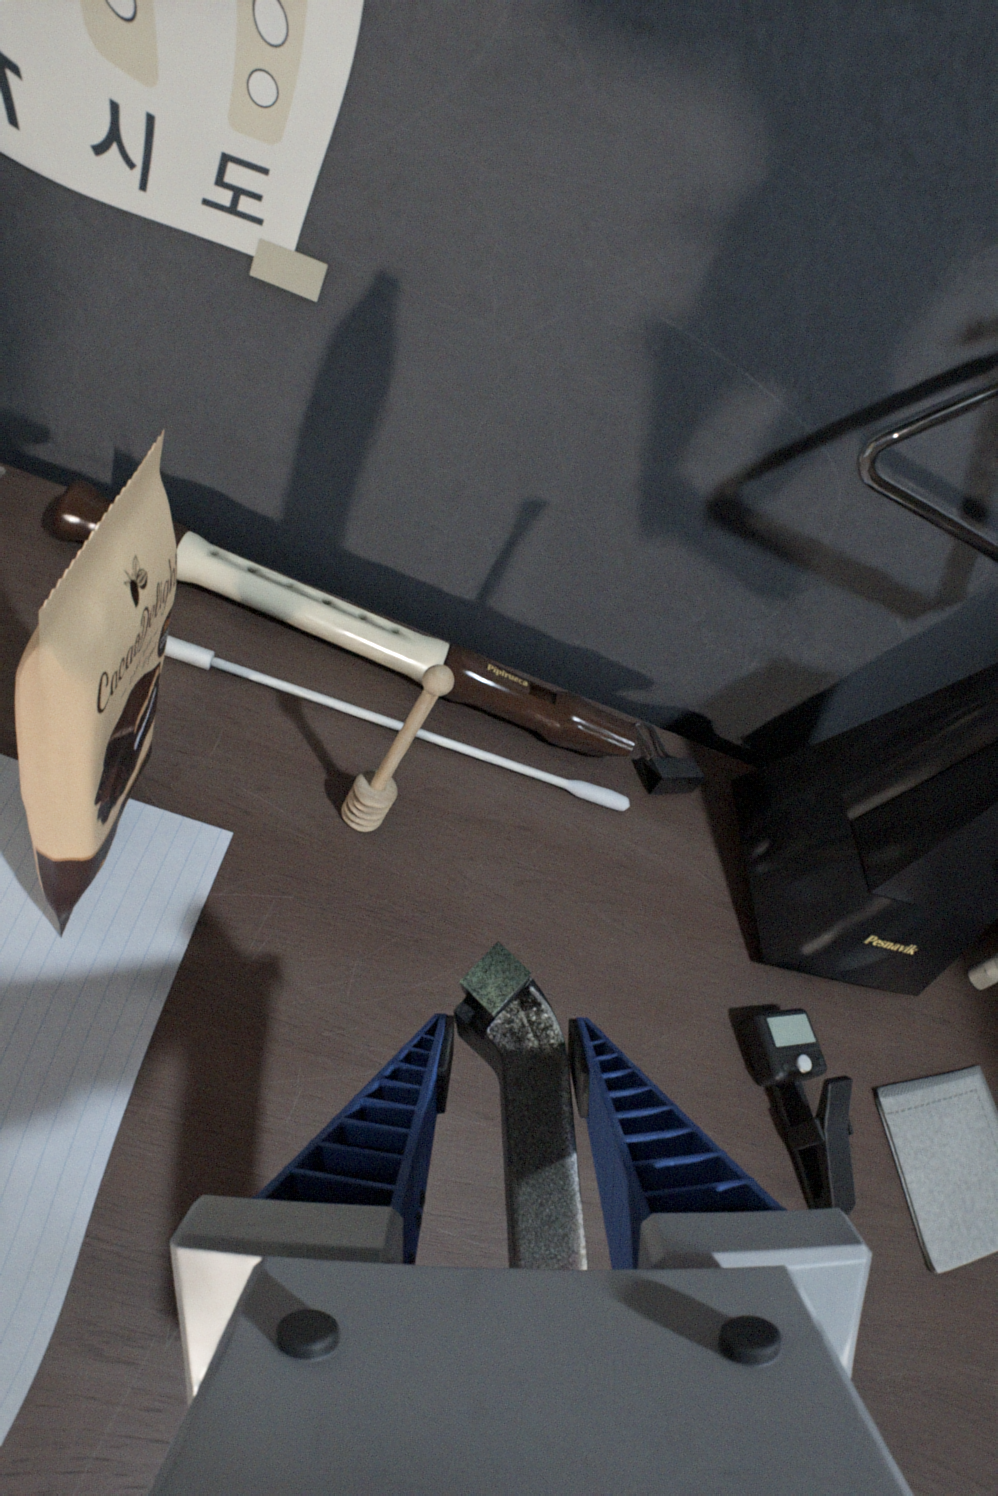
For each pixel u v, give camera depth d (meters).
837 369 0.349
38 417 0.416
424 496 0.428
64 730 0.212
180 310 0.365
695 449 0.389
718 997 0.414
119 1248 0.255
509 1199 0.172
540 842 0.424
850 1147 0.394
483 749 0.444
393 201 0.320
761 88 0.270
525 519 0.430
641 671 0.502
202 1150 0.284
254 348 0.377
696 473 0.398
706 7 0.257
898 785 0.397
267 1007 0.322
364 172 0.311
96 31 0.283
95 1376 0.231
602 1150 0.152
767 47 0.262
